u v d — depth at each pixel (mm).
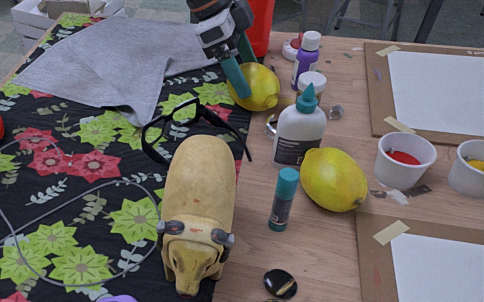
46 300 529
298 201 620
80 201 634
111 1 2079
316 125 594
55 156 700
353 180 555
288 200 541
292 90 796
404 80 791
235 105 772
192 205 451
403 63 827
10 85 839
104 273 551
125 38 941
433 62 825
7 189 655
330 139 704
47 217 616
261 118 747
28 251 578
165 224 448
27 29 2086
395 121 717
